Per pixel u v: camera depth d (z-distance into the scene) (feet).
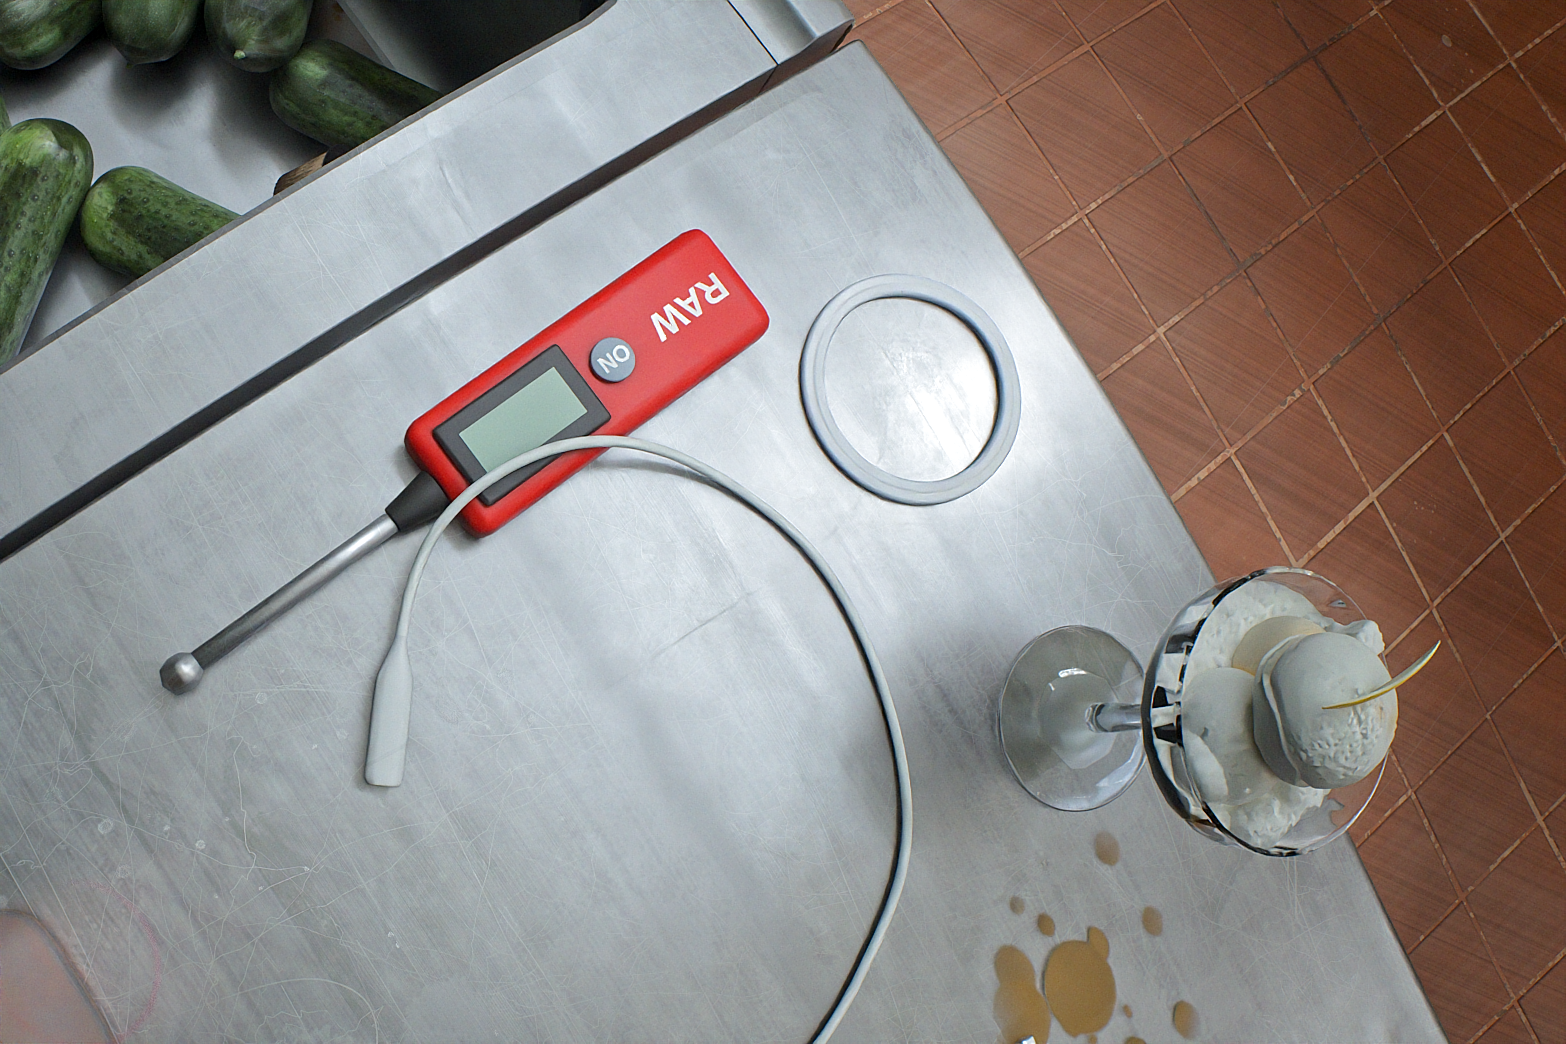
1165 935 1.399
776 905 1.398
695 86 1.491
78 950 1.382
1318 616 1.084
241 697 1.412
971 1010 1.388
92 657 1.414
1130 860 1.408
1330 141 4.643
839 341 1.462
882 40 4.630
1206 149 4.622
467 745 1.411
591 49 1.494
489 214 1.470
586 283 1.464
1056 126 4.613
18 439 1.437
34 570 1.425
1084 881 1.405
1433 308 4.581
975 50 4.637
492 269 1.466
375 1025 1.380
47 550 1.428
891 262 1.473
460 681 1.417
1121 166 4.604
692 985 1.388
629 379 1.389
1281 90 4.661
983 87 4.620
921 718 1.421
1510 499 4.504
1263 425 4.515
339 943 1.389
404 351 1.455
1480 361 4.563
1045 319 1.473
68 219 2.195
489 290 1.463
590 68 1.491
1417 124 4.670
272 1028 1.378
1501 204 4.641
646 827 1.405
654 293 1.399
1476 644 4.437
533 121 1.483
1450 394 4.543
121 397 1.443
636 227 1.473
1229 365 4.532
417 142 1.478
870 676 1.425
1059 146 4.604
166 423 1.441
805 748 1.416
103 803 1.399
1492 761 4.390
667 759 1.413
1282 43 4.688
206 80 2.373
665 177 1.481
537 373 1.378
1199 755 1.044
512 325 1.458
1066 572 1.440
